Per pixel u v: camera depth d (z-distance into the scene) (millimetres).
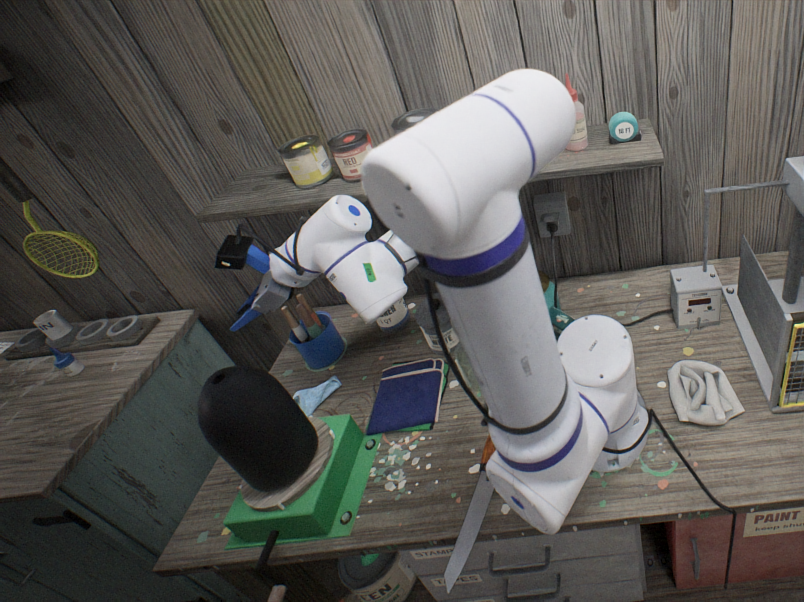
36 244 1179
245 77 1080
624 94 1151
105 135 1138
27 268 1337
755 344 1145
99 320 1361
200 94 1096
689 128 1209
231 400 781
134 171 1193
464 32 1052
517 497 737
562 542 1011
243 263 874
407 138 464
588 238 1385
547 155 571
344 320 1385
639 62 1110
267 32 1030
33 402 1191
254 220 1291
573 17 1046
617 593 1184
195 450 1369
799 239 1121
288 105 1121
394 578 1234
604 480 935
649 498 899
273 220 1295
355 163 1050
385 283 909
